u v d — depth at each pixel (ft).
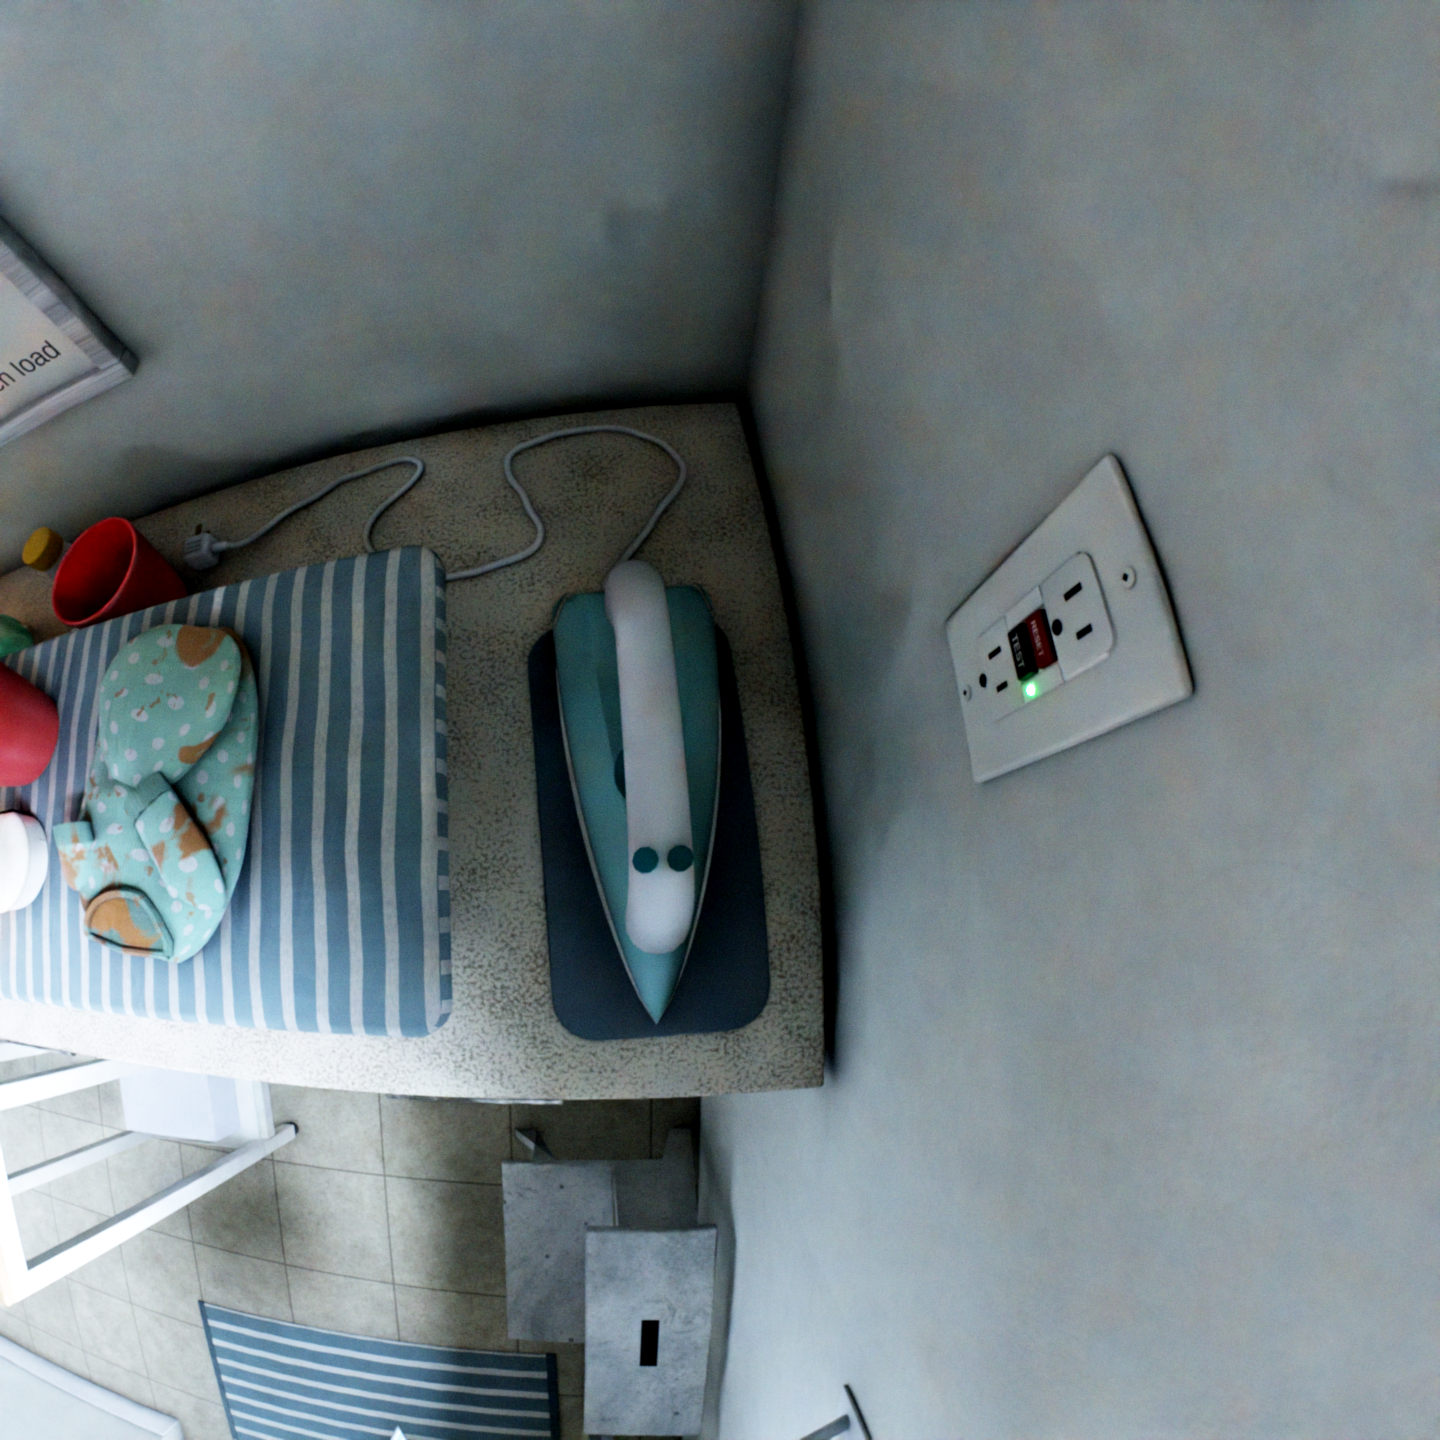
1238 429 0.211
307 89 0.638
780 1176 1.722
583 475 1.538
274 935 1.160
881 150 0.479
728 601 1.427
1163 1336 0.269
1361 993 0.172
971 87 0.284
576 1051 1.384
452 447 1.628
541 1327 3.267
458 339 1.329
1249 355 0.179
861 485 0.899
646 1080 1.346
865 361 0.755
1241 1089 0.260
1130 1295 0.322
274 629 1.240
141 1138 4.207
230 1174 3.610
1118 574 0.364
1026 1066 0.561
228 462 1.720
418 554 1.193
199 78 0.571
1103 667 0.407
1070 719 0.466
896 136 0.436
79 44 0.439
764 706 1.385
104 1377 4.710
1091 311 0.302
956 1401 0.547
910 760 0.886
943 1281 0.668
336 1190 4.450
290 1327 4.373
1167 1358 0.256
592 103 0.699
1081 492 0.384
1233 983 0.281
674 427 1.505
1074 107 0.199
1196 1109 0.302
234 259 0.997
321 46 0.559
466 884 1.476
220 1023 1.173
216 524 1.769
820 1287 1.210
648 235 1.003
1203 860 0.317
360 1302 4.305
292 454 1.731
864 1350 0.888
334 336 1.280
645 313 1.235
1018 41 0.200
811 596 1.284
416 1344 4.162
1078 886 0.484
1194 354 0.222
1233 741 0.280
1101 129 0.191
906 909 0.928
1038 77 0.210
